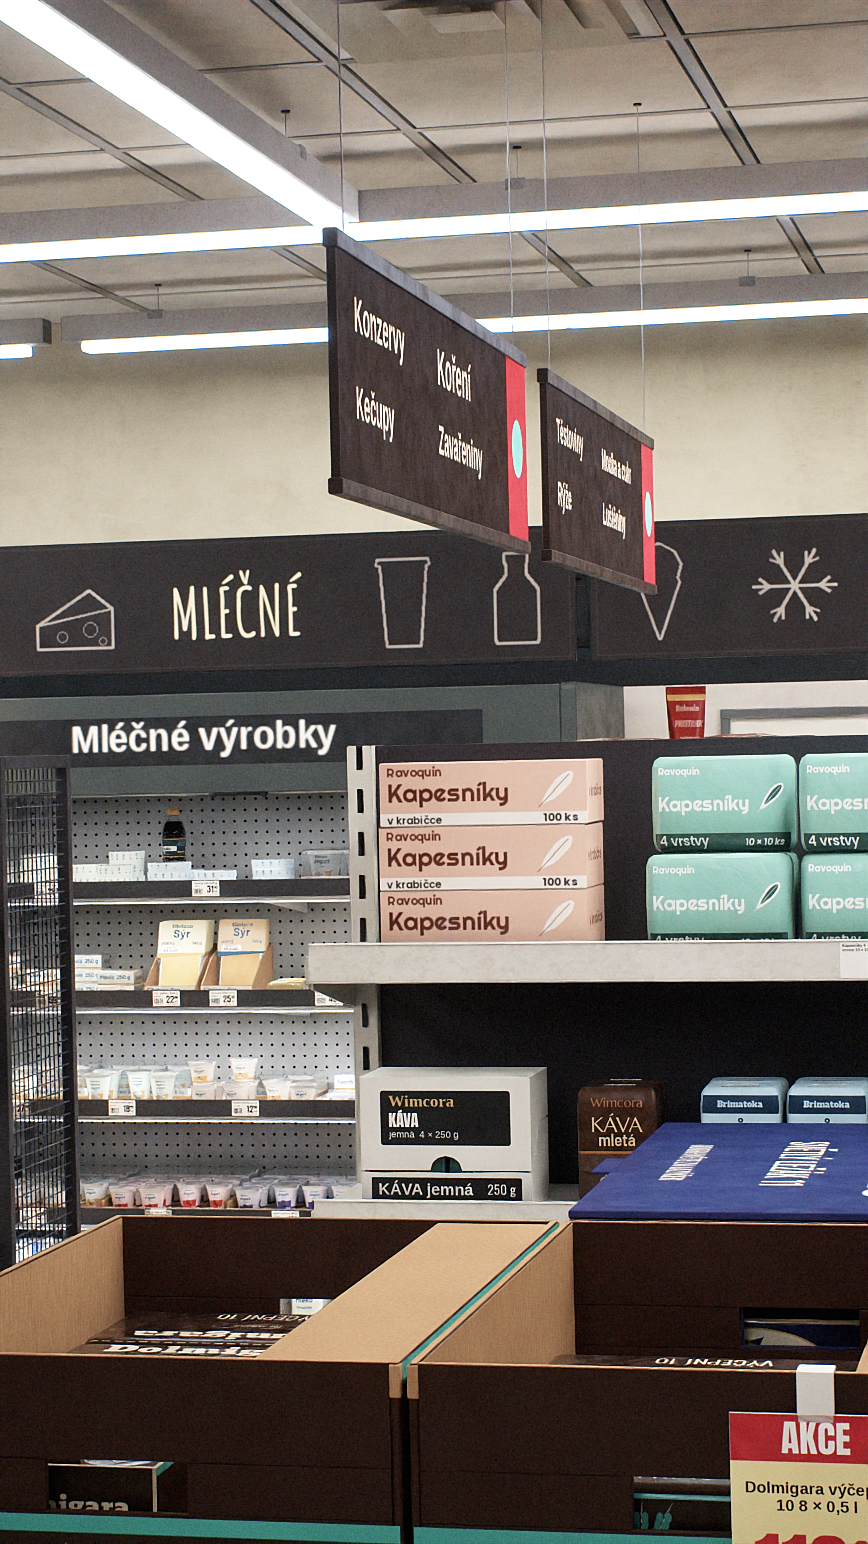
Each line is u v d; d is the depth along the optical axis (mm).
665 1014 3430
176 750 7398
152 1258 2629
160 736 7406
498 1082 3259
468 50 5079
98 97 5445
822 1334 2532
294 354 8124
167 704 7401
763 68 5332
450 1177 3272
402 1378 1981
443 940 3268
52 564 7502
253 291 7766
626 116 5706
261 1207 7699
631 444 5404
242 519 8162
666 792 3275
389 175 6243
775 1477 1917
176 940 7745
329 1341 2064
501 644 7258
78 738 7452
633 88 5470
